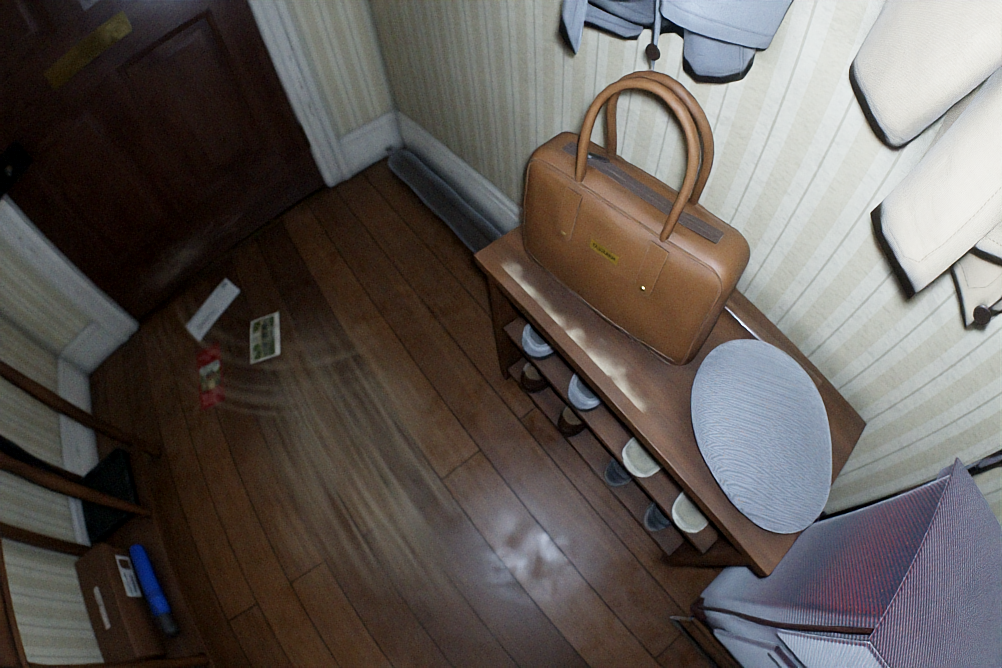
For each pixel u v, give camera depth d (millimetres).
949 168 159
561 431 906
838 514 475
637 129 621
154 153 965
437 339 1134
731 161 504
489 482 939
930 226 186
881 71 197
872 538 313
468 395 1049
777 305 567
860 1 227
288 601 817
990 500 278
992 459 209
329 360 1130
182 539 891
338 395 1077
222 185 1202
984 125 120
